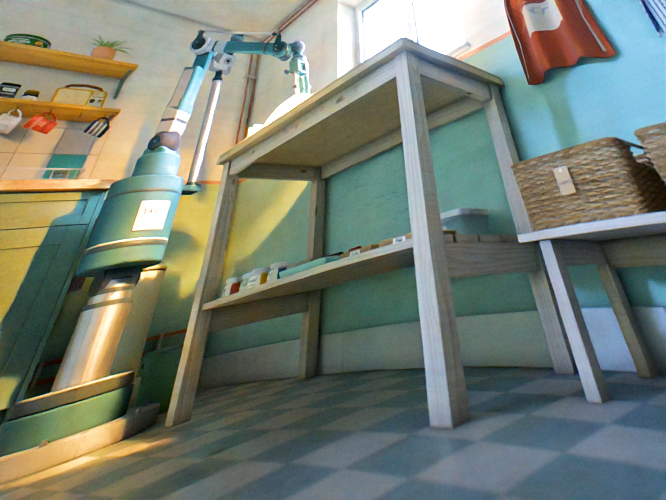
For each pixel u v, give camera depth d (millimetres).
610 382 1037
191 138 3069
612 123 1336
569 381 1077
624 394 930
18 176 2417
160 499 808
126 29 3144
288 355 2053
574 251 1084
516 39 1654
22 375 1776
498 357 1354
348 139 2000
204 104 3249
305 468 771
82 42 2920
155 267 2321
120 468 1123
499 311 1405
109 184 2150
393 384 1336
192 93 2309
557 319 1203
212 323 1696
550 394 975
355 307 1864
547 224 1057
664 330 1100
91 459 1340
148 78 3073
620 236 1126
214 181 3039
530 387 1055
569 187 1033
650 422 756
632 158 1015
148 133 2905
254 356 2237
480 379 1210
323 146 2035
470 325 1446
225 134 3248
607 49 1400
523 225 1346
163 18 3372
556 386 1040
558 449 672
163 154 2056
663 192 1052
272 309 1857
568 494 540
